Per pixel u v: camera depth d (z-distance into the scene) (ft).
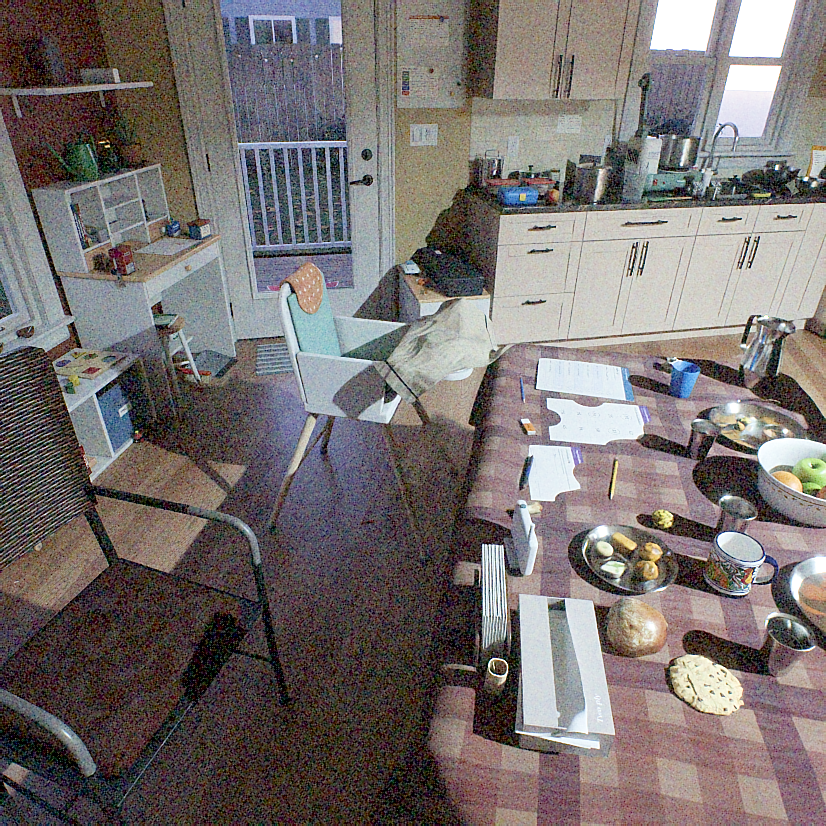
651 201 10.610
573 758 2.704
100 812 4.691
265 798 4.802
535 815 2.464
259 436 9.352
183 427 9.556
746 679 3.056
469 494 4.340
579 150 11.837
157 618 4.471
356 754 5.118
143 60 9.578
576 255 10.844
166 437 9.304
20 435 4.269
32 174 8.279
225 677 5.740
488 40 9.908
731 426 5.142
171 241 10.145
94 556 7.097
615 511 4.177
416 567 7.001
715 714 2.891
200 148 10.377
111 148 9.791
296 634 6.177
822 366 11.647
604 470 4.580
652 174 11.156
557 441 4.935
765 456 4.384
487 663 3.087
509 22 9.465
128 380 8.987
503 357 6.142
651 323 11.982
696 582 3.624
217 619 4.483
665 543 3.914
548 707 2.714
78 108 8.979
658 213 10.756
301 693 5.605
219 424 9.642
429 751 2.734
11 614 6.346
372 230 11.815
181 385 10.754
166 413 9.835
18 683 3.993
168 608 4.555
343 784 4.903
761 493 4.243
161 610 4.537
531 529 3.465
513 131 11.379
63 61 8.587
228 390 10.610
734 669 3.107
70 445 4.609
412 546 7.298
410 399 6.100
